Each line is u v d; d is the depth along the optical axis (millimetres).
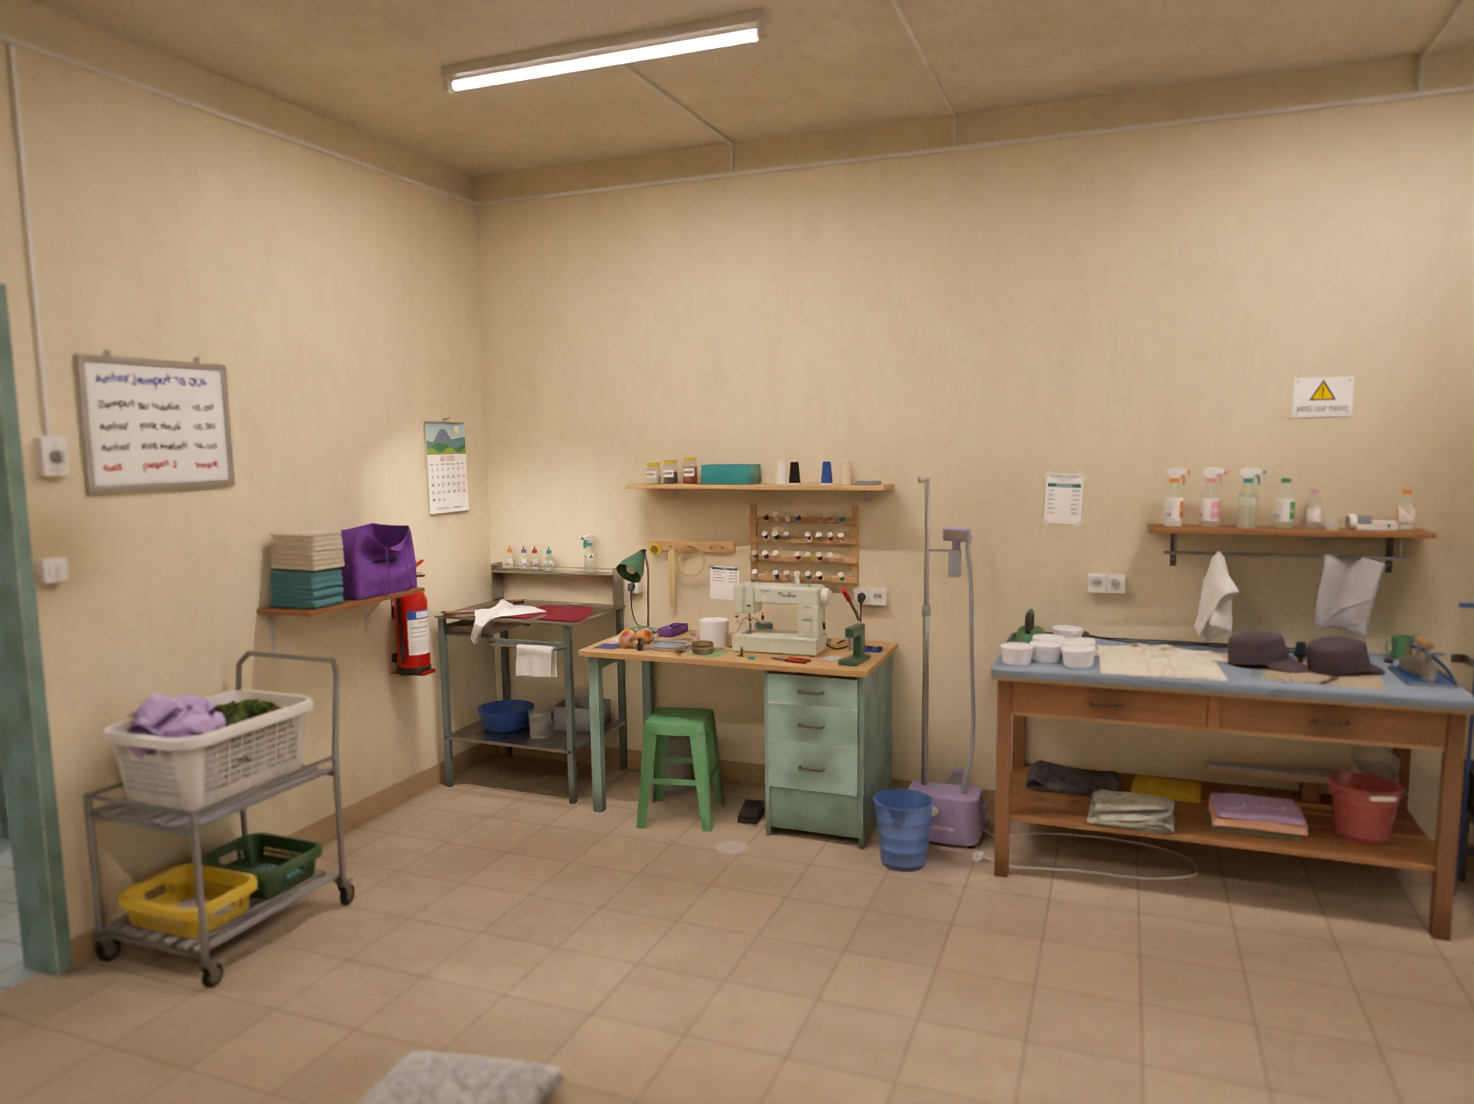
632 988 3043
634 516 4908
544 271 4931
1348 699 3252
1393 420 3713
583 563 5044
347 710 4304
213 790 3167
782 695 4079
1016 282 4137
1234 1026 2807
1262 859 3902
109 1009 2967
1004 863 3762
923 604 4437
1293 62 3617
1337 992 2970
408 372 4601
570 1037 2797
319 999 3005
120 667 3319
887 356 4366
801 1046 2741
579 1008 2939
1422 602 3747
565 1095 2549
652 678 4926
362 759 4399
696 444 4744
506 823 4373
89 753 3228
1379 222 3657
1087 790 3958
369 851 4092
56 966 3146
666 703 4965
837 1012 2901
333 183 4134
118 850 3333
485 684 5236
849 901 3595
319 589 3815
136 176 3317
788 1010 2915
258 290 3796
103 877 3286
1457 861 3546
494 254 5022
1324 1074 2592
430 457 4743
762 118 4170
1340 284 3723
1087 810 3795
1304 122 3705
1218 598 3772
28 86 2986
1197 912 3478
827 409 4492
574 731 4568
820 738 4041
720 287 4608
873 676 4126
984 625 4350
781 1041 2765
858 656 4104
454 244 4884
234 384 3707
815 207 4405
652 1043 2764
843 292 4404
